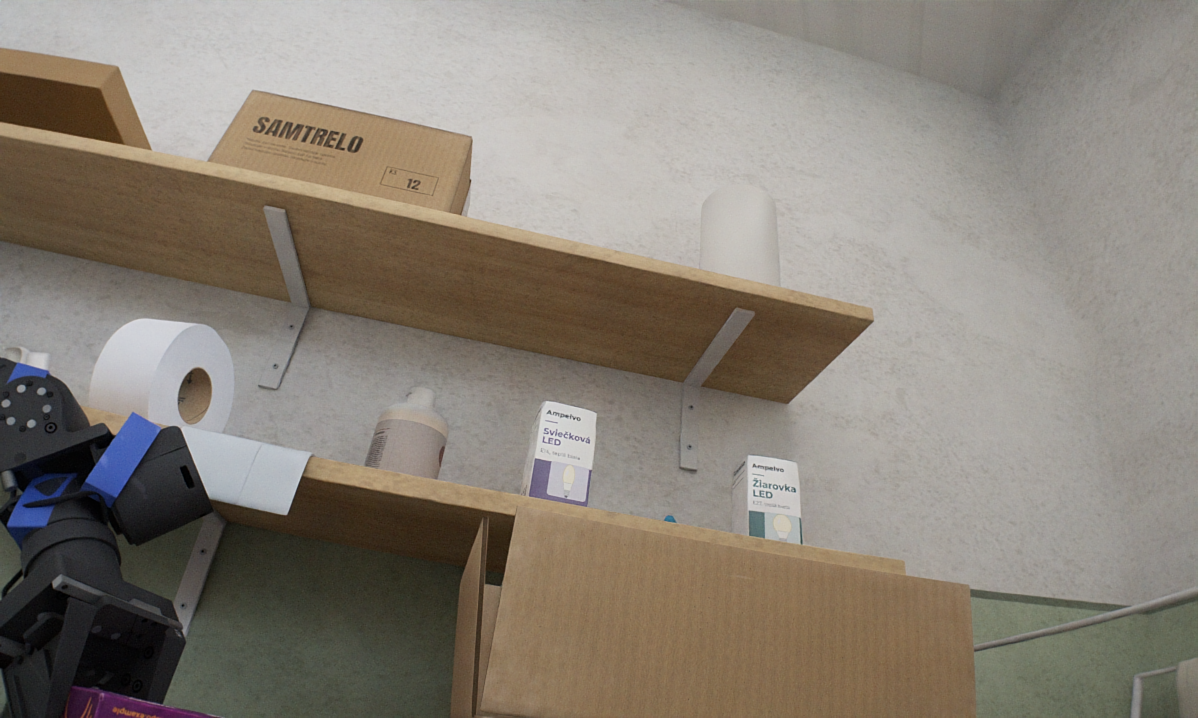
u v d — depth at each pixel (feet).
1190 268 3.121
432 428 2.376
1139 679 2.642
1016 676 2.675
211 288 2.875
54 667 1.022
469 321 2.869
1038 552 3.020
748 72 4.541
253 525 2.380
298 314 2.866
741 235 2.941
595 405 2.961
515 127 3.785
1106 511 3.228
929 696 1.250
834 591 1.302
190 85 3.475
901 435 3.212
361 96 3.674
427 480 1.871
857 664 1.248
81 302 2.708
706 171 3.917
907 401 3.329
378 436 2.339
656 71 4.330
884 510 2.977
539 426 2.166
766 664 1.213
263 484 1.724
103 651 1.209
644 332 2.783
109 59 3.466
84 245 2.712
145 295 2.790
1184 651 2.692
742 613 1.245
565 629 1.165
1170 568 2.899
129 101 2.628
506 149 3.679
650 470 2.851
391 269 2.615
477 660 1.142
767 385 3.033
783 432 3.086
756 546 1.966
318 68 3.727
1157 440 3.146
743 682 1.190
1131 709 2.592
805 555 1.981
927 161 4.446
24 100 2.667
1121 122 3.733
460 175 2.549
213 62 3.599
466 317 2.845
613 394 3.009
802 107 4.457
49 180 2.366
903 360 3.465
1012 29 4.573
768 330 2.668
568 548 1.225
